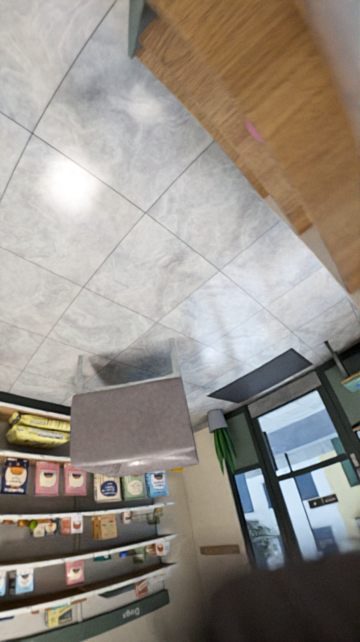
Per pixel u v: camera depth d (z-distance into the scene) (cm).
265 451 260.0
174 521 266.3
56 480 179.6
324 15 14.6
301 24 16.8
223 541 241.5
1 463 180.4
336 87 21.4
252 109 23.0
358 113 23.7
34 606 116.6
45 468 178.3
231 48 18.3
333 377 239.0
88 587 156.0
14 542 150.6
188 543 258.0
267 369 231.2
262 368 227.0
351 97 22.3
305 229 67.7
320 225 36.5
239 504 253.4
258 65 19.6
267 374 240.7
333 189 31.7
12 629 111.7
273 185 56.1
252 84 21.0
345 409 218.2
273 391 283.4
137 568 199.6
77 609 145.6
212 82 37.9
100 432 125.6
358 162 28.7
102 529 180.4
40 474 173.6
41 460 181.7
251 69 19.9
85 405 136.7
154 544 213.2
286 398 268.1
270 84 21.1
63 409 217.8
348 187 31.7
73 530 174.9
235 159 74.2
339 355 241.6
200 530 266.9
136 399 136.8
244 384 249.0
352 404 215.1
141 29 27.4
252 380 244.9
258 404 290.6
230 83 20.8
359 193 32.6
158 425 126.1
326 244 39.9
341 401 223.9
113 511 193.8
